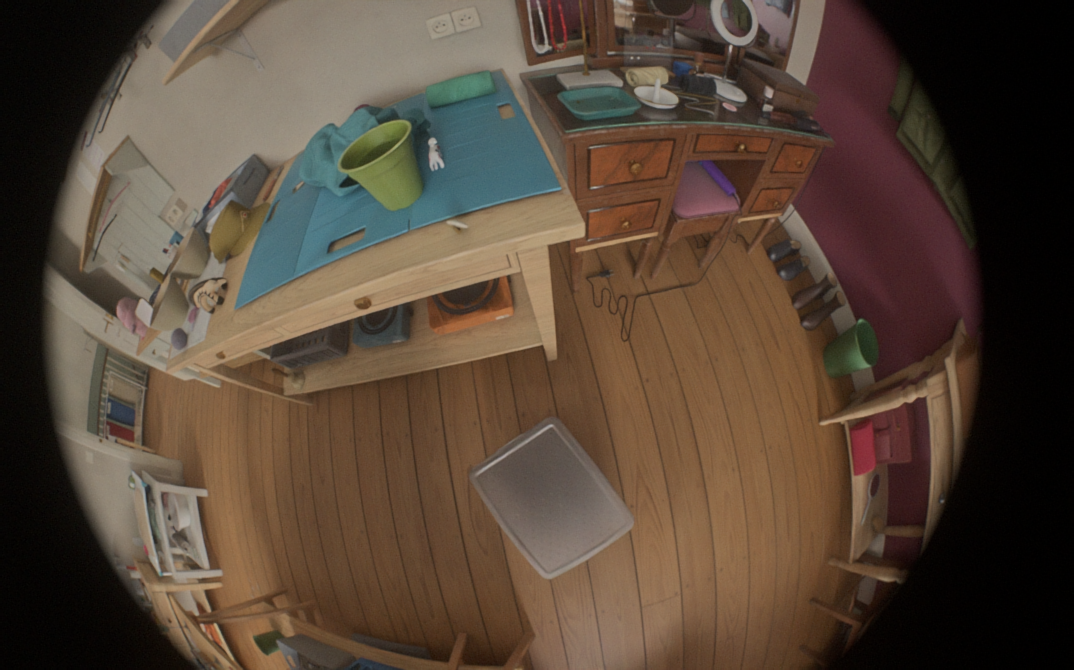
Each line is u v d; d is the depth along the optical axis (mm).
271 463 1069
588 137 488
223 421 1231
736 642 382
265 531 905
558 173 405
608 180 632
